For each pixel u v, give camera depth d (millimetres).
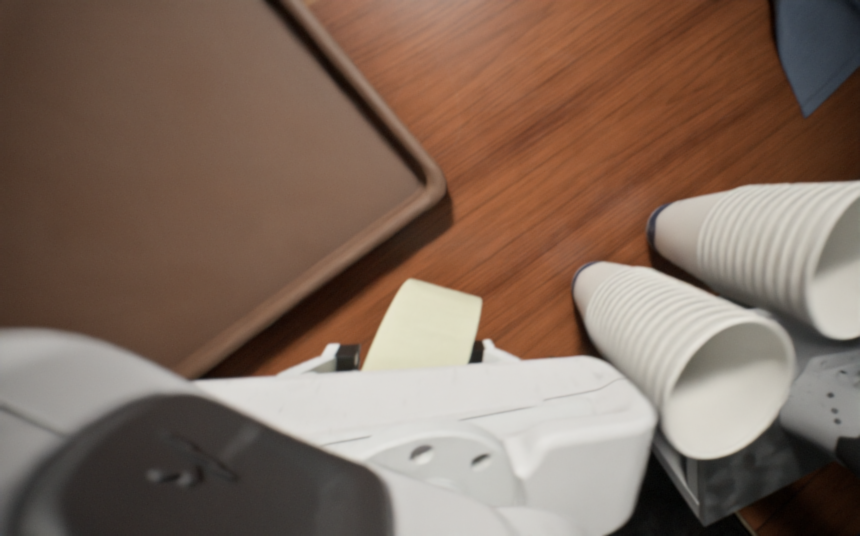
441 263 291
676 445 154
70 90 194
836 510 921
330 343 278
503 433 115
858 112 406
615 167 321
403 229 274
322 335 274
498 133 280
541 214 309
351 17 230
